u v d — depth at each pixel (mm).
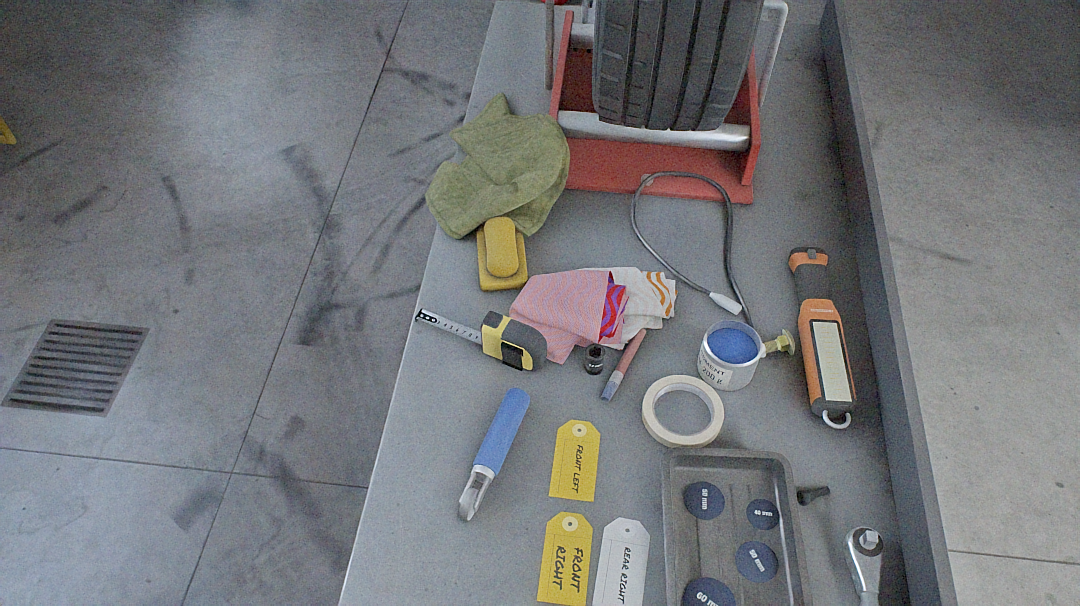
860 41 3095
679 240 1282
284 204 2546
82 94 2855
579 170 1358
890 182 2636
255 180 2608
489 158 1369
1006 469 2026
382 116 2803
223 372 2171
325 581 1839
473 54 3019
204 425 2075
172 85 2891
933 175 2658
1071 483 2005
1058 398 2152
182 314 2285
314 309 2301
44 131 2737
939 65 3011
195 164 2649
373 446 2044
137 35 3066
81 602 1805
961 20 3186
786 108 1479
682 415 1093
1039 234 2505
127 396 2123
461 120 2795
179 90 2875
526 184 1248
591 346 1112
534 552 977
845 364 1099
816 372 1095
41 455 2019
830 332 1131
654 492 1026
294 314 2289
